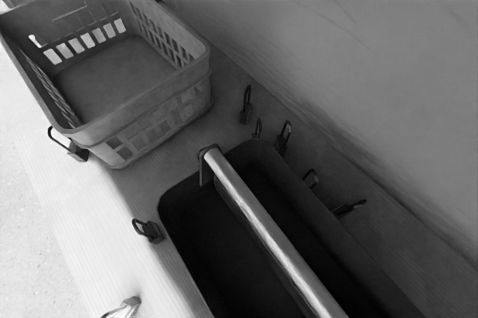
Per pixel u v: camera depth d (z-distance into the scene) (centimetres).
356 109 45.7
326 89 48.8
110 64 64.2
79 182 48.8
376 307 36.9
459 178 37.5
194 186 41.3
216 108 57.7
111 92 59.5
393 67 35.5
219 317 30.5
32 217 65.0
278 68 57.2
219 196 46.9
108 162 46.8
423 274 40.7
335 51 41.9
